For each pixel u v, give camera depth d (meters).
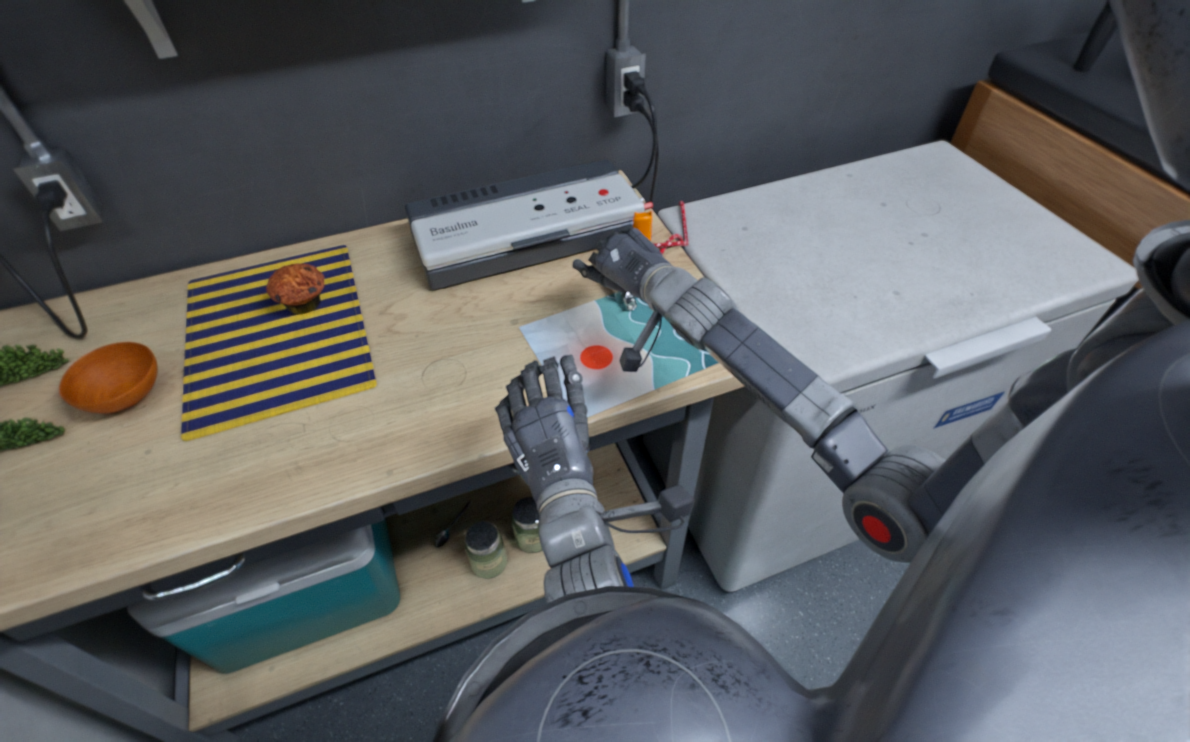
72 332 1.022
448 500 1.558
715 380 0.948
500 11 1.042
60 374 0.971
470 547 1.340
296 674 1.297
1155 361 0.212
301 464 0.858
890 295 1.139
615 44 1.152
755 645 0.196
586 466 0.641
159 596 0.841
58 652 0.948
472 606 1.385
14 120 0.887
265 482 0.840
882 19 1.325
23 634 0.857
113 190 1.015
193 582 0.851
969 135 1.483
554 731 0.161
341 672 1.302
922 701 0.148
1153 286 0.356
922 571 0.205
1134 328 0.371
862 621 1.595
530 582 1.419
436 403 0.925
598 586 0.545
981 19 1.421
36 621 0.848
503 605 1.386
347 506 0.829
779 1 1.211
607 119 1.251
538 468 0.639
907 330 1.080
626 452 1.663
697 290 0.759
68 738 1.101
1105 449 0.189
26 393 0.946
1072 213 1.311
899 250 1.222
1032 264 1.190
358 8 0.965
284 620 1.226
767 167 1.494
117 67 0.907
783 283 1.163
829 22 1.283
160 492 0.832
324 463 0.859
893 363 1.049
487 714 0.175
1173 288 0.342
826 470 0.677
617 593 0.244
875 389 1.101
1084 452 0.189
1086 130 1.248
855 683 0.183
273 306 1.059
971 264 1.192
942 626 0.162
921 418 1.268
